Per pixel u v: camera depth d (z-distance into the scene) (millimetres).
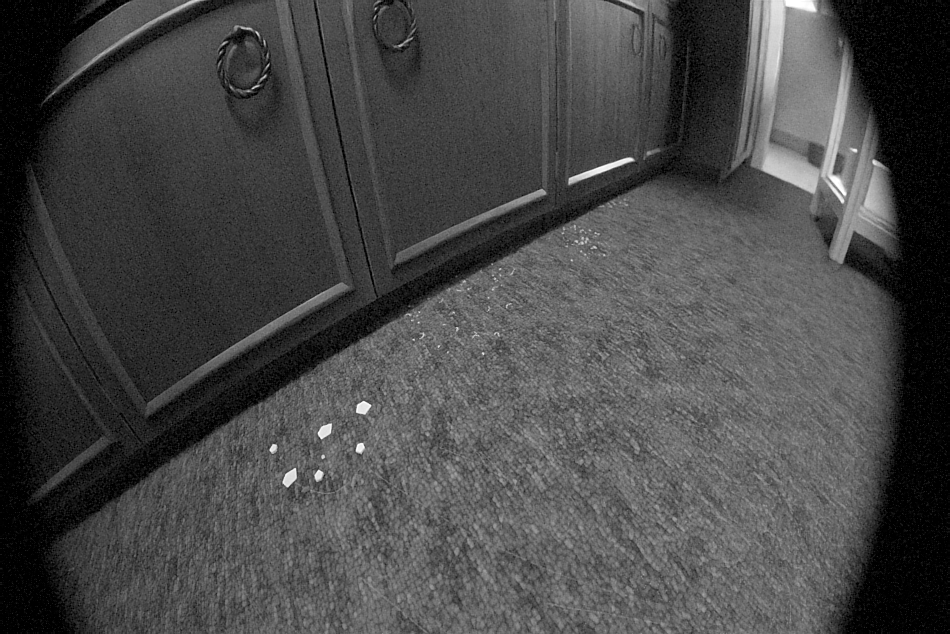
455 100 412
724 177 907
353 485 306
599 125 617
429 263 498
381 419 370
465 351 435
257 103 271
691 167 942
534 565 232
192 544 258
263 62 257
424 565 245
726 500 219
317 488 310
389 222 428
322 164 341
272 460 341
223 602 217
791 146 1598
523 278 550
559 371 382
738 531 196
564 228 682
